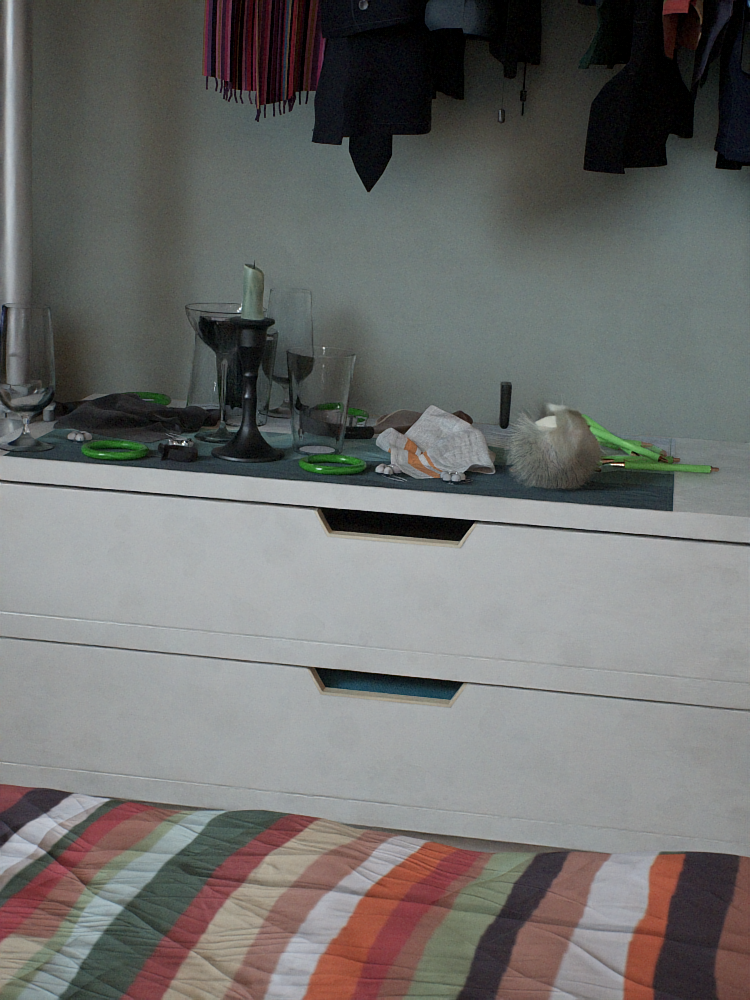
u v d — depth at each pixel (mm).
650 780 2208
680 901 1166
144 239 2738
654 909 1160
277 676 2262
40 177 2744
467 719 2231
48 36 2697
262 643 2256
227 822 1264
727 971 1088
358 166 2386
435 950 1078
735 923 1148
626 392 2664
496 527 2174
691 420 2656
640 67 2106
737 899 1171
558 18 2568
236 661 2268
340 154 2661
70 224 2752
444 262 2668
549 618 2187
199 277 2736
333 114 2217
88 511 2258
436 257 2669
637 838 2227
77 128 2719
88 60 2694
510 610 2193
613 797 2221
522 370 2683
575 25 2566
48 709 2324
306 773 2283
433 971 1053
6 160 2415
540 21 2393
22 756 2344
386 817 2277
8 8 2371
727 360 2629
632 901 1167
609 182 2604
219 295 2736
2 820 1244
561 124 2598
